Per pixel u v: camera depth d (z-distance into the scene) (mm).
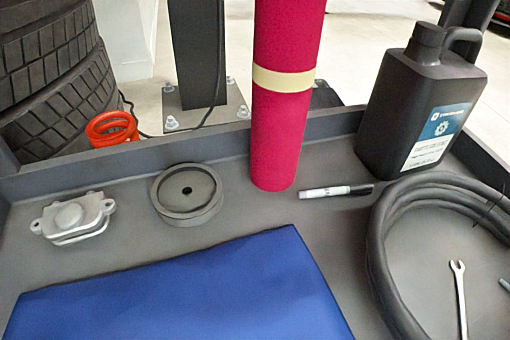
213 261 341
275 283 315
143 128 861
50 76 460
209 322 282
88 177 429
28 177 383
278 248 360
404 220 422
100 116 479
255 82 334
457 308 316
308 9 255
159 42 1412
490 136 938
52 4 412
